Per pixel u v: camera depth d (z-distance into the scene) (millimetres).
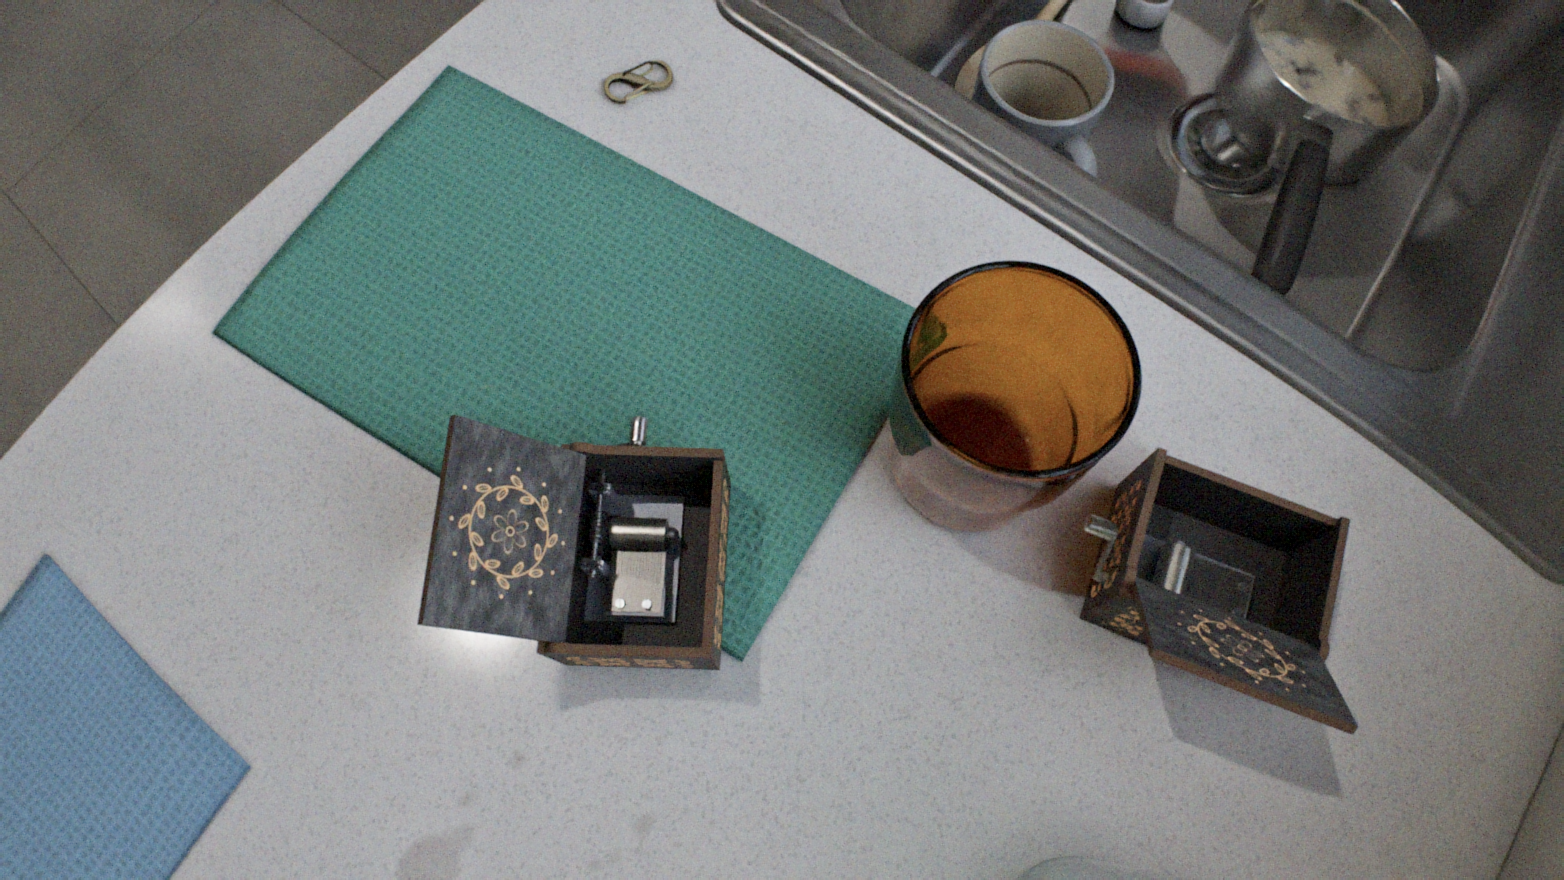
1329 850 346
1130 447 405
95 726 351
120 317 1438
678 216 442
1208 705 366
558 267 430
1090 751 360
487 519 313
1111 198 448
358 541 385
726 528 375
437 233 435
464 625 299
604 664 358
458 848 344
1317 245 644
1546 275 440
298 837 343
